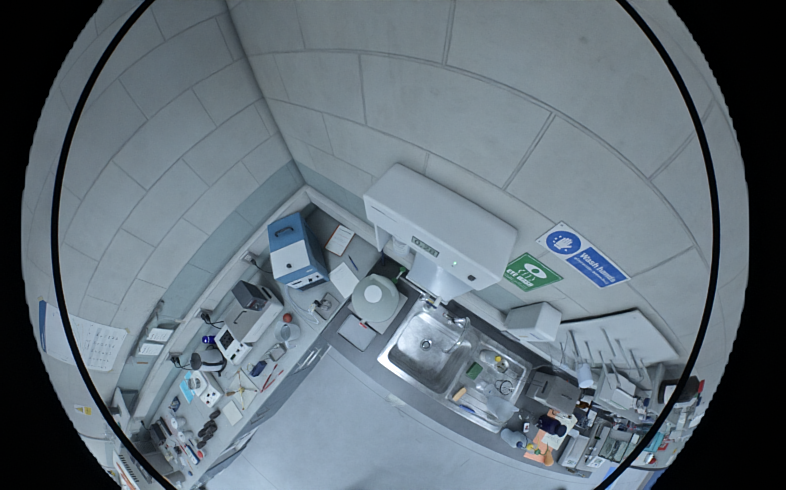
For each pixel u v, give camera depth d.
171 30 0.215
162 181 0.487
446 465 1.159
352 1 0.222
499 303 0.790
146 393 0.527
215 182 0.711
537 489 0.776
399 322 1.100
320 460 1.198
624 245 0.233
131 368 0.463
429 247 0.464
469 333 1.047
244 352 0.937
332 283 1.219
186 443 0.567
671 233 0.135
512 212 0.405
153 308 0.601
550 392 0.673
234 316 0.937
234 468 0.982
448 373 1.029
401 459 1.224
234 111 0.613
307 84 0.481
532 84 0.196
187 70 0.359
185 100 0.418
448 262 0.462
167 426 0.588
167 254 0.618
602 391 0.416
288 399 1.505
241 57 0.490
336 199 1.108
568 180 0.259
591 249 0.300
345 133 0.576
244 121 0.679
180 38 0.262
